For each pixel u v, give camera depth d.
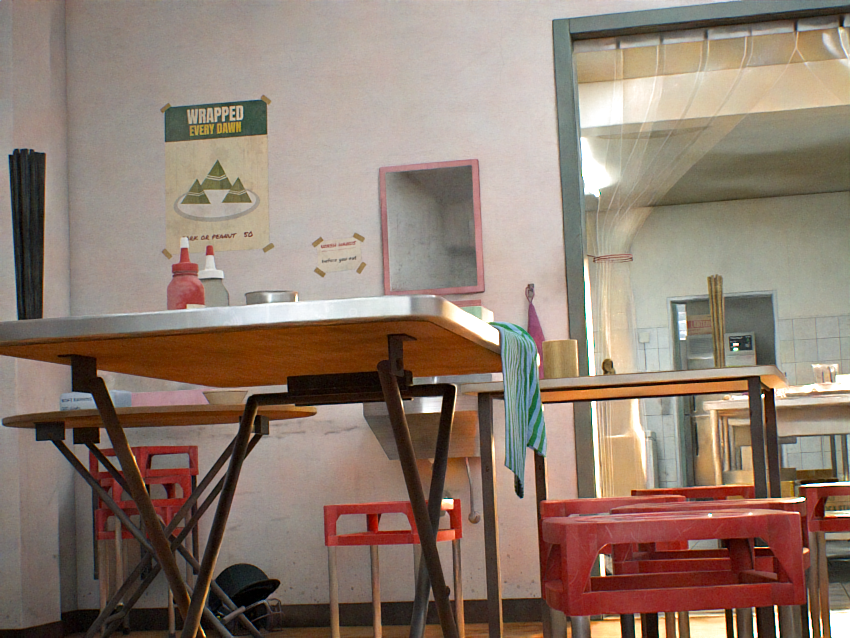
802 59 9.216
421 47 5.869
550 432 5.629
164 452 5.566
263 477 5.848
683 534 1.824
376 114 5.883
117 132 6.108
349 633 5.443
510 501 5.638
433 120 5.832
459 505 4.268
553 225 5.696
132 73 6.117
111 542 5.956
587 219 14.319
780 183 13.305
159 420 4.385
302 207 5.913
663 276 14.119
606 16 5.712
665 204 14.119
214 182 5.997
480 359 2.478
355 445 5.782
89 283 6.074
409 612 5.673
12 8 5.430
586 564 1.825
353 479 5.772
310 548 5.783
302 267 5.891
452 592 5.653
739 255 13.988
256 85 5.999
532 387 2.470
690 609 1.815
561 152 5.701
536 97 5.754
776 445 4.041
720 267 14.015
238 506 5.859
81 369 2.086
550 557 2.078
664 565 2.387
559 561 2.077
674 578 2.088
